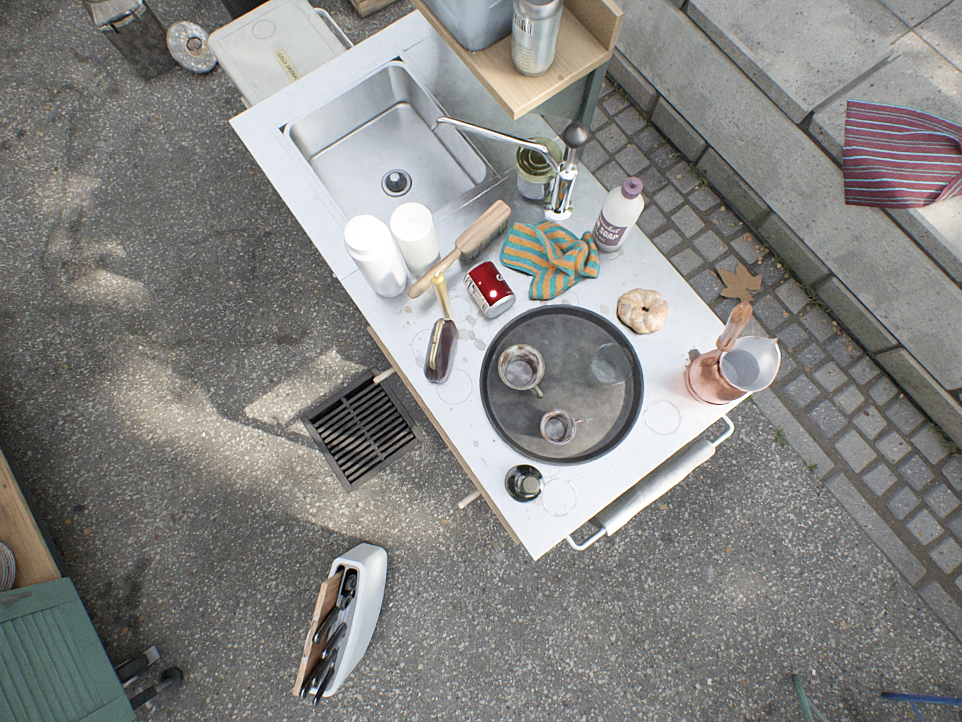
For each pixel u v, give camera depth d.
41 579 1.357
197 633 1.564
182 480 1.674
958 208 1.307
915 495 1.621
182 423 1.718
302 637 1.555
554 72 0.739
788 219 1.676
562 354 0.922
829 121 1.375
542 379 0.912
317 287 1.825
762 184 1.681
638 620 1.546
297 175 1.026
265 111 1.063
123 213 1.911
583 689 1.506
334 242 0.989
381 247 0.781
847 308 1.685
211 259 1.859
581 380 0.910
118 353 1.782
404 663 1.532
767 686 1.497
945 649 1.511
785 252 1.771
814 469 1.633
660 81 1.792
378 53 1.092
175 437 1.708
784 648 1.520
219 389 1.744
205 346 1.781
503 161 1.023
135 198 1.925
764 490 1.628
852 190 1.406
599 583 1.573
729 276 1.793
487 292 0.889
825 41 1.437
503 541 1.608
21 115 2.024
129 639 1.564
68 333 1.803
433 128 0.874
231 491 1.662
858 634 1.525
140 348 1.783
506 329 0.920
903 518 1.607
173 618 1.575
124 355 1.779
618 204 0.833
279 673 1.533
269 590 1.588
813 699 1.487
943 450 1.648
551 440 0.848
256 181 1.932
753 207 1.772
